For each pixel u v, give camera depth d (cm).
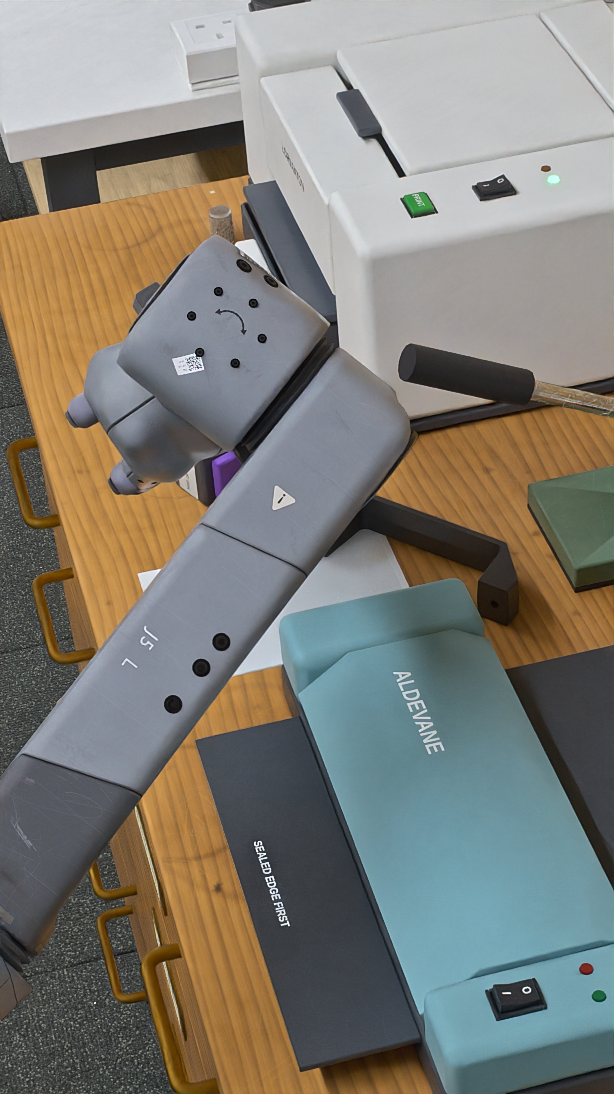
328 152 153.4
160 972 176.0
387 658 123.7
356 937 113.4
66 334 163.6
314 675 124.8
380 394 106.4
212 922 118.8
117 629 101.5
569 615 135.8
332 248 149.3
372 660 123.7
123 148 184.8
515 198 144.6
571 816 114.9
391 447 105.7
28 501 163.2
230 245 106.4
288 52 162.8
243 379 104.4
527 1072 104.2
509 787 115.4
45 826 98.3
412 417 149.7
